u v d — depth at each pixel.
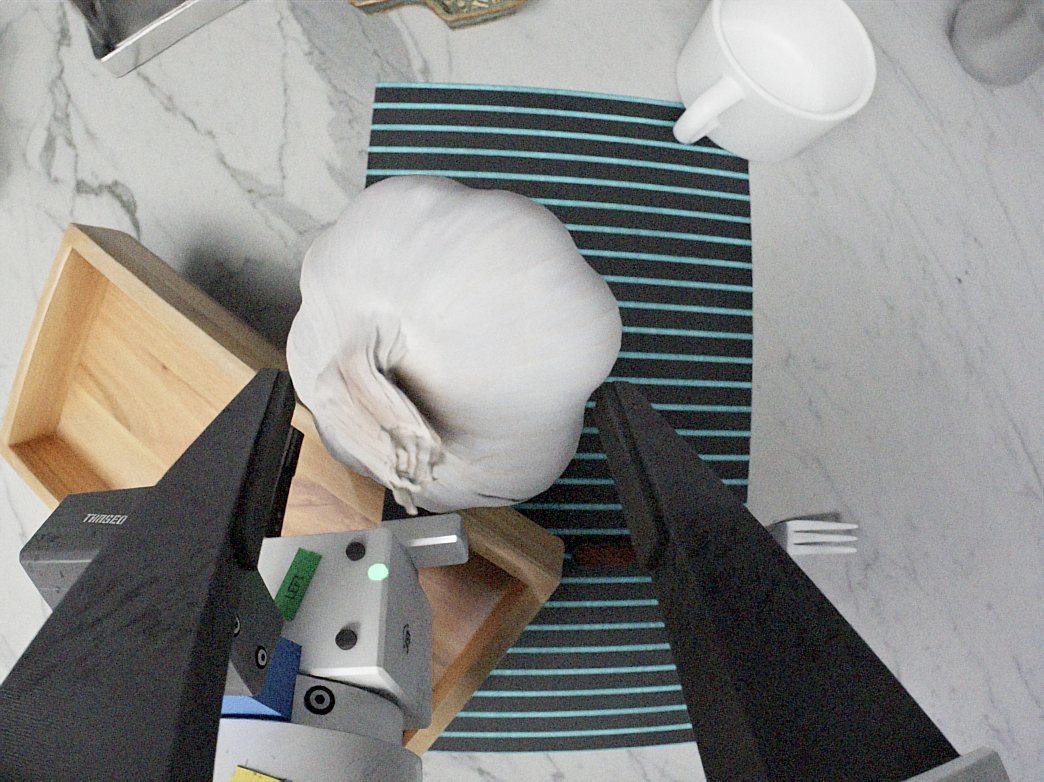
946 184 0.404
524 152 0.375
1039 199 0.414
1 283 0.344
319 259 0.076
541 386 0.073
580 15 0.381
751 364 0.386
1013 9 0.314
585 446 0.376
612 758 0.377
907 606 0.397
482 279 0.067
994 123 0.411
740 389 0.385
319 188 0.365
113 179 0.353
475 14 0.348
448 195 0.074
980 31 0.357
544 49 0.378
